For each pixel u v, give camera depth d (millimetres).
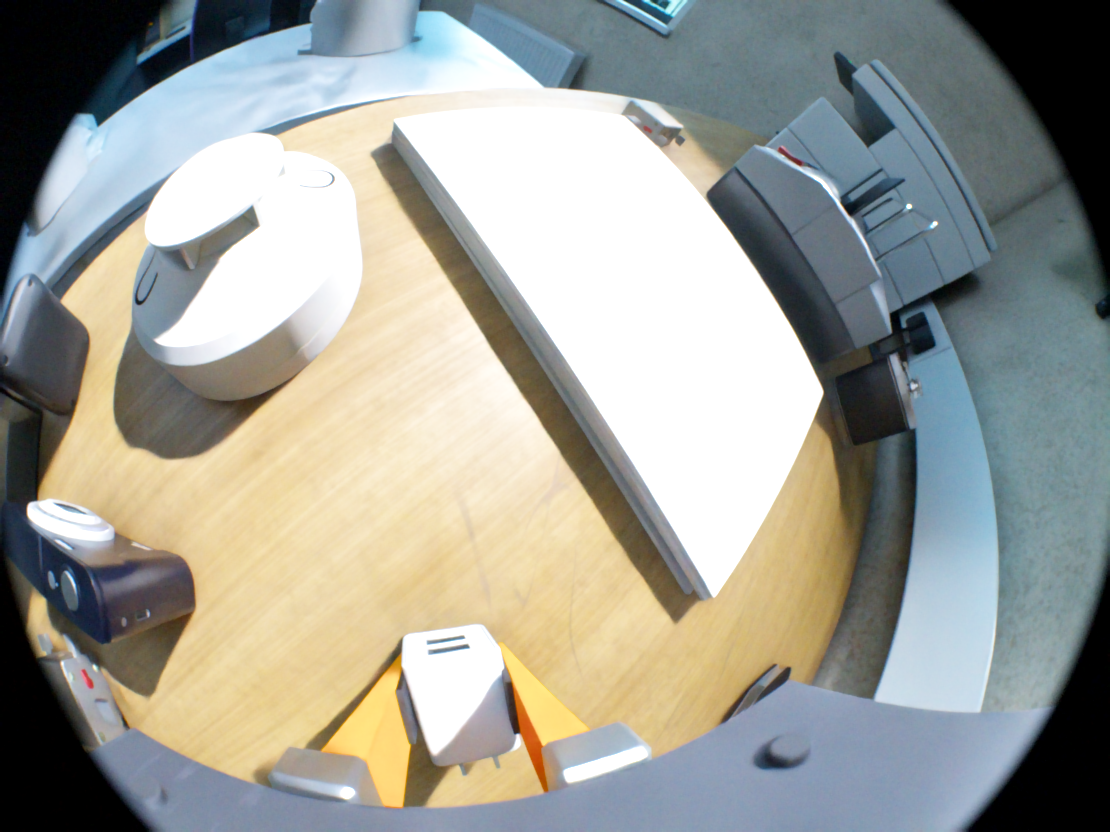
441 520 116
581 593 130
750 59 549
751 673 156
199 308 60
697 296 181
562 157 170
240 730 56
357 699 84
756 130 724
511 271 133
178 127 101
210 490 80
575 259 149
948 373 257
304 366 106
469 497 122
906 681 103
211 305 62
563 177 164
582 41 825
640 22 647
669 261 179
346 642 90
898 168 286
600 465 148
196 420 82
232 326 67
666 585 146
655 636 138
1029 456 100
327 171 89
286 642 80
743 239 261
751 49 519
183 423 79
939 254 308
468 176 138
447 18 313
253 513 87
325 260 86
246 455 90
